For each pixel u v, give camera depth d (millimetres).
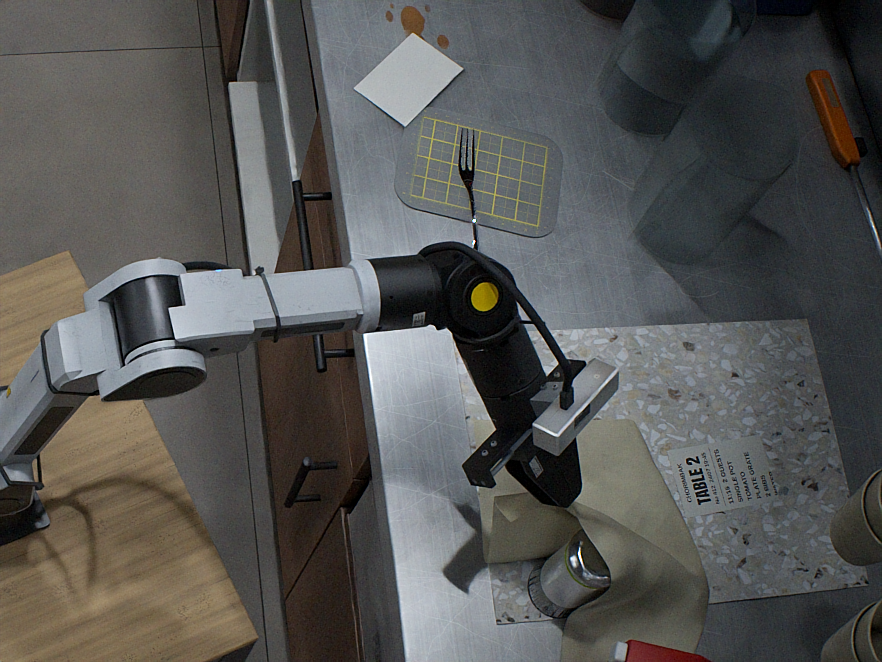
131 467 1431
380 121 1493
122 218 2460
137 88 2564
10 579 1384
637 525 1321
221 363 2361
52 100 2550
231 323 1049
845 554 1096
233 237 2452
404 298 1064
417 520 1326
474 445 1353
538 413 1114
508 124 1498
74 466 1430
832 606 1300
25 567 1389
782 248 1451
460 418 1366
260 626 2194
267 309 1058
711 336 1405
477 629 1287
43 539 1400
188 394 2339
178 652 1361
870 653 1034
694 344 1401
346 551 1635
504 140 1487
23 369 1161
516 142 1486
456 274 1068
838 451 1359
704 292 1427
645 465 1332
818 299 1429
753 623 1292
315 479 1808
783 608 1298
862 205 1466
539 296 1419
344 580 1647
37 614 1371
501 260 1434
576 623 1278
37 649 1358
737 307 1422
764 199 1474
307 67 2000
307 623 1915
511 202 1458
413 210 1453
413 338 1397
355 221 1446
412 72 1515
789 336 1408
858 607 1299
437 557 1312
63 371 1081
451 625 1288
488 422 1361
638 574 1205
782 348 1402
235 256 2438
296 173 1931
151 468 1431
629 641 1052
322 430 1744
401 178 1464
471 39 1540
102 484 1424
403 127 1491
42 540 1400
